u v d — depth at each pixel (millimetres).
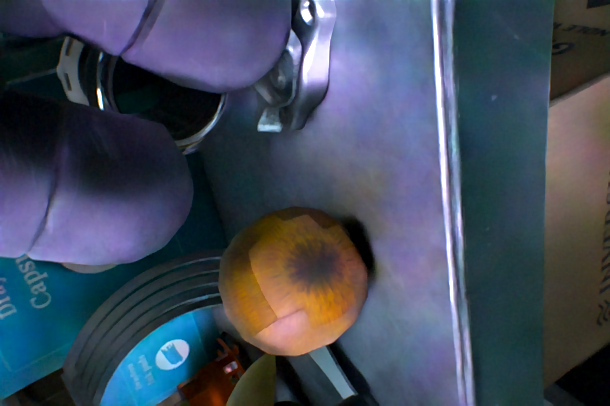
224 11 86
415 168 187
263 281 211
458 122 168
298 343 217
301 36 198
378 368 278
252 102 271
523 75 175
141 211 89
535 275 217
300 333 213
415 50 165
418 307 223
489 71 167
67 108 88
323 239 218
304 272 210
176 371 538
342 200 238
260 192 311
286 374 417
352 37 186
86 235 87
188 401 480
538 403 251
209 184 382
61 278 349
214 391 485
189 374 547
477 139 174
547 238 456
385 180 205
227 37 88
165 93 315
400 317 238
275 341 217
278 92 216
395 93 180
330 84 209
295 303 210
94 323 304
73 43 276
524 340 229
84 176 84
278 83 209
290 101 212
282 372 424
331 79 207
